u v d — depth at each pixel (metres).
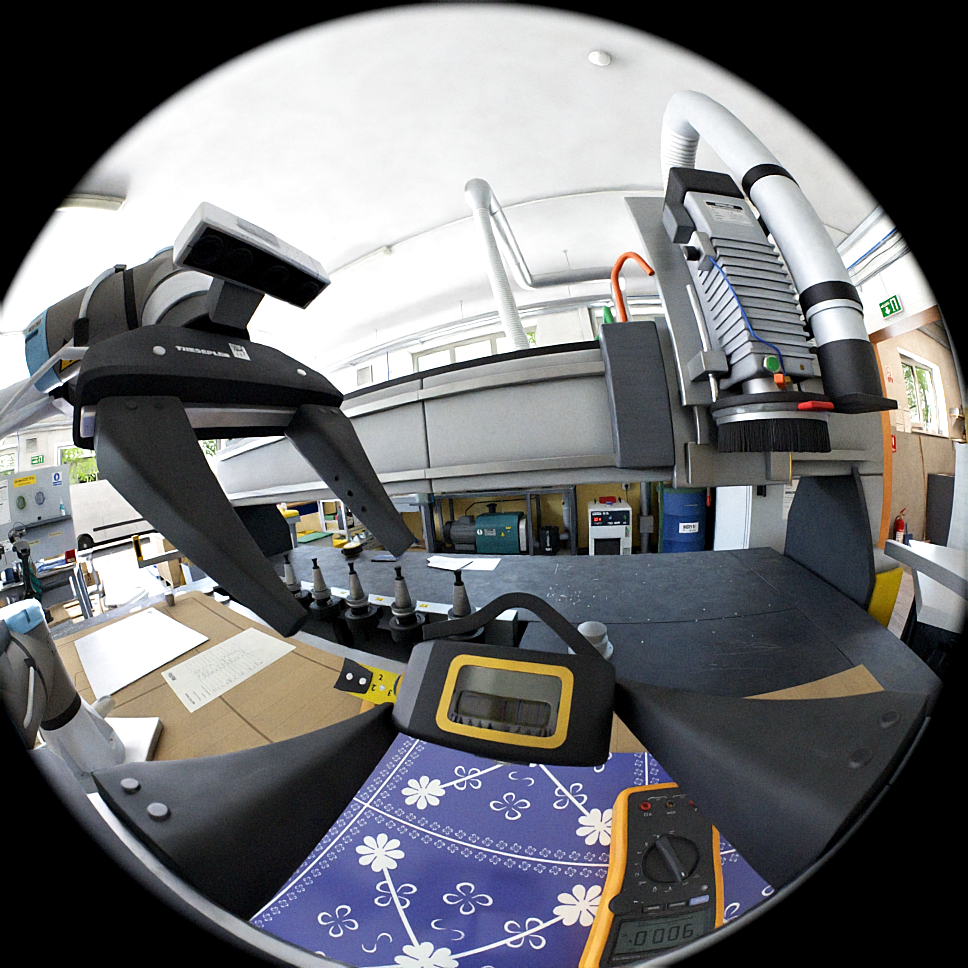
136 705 0.200
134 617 0.456
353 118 0.616
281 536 1.277
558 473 0.570
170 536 0.060
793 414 0.205
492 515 3.253
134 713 0.184
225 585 0.067
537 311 3.015
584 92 0.442
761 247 0.180
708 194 0.185
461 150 1.020
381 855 0.122
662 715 0.052
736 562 0.613
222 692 0.302
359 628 0.561
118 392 0.051
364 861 0.113
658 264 0.343
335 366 4.057
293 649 0.451
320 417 0.145
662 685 0.306
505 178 1.300
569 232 1.912
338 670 0.400
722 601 0.461
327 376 4.407
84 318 0.053
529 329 3.363
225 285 0.088
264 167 0.758
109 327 0.078
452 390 0.602
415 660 0.093
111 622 0.399
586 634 0.405
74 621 0.848
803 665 0.214
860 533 0.269
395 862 0.116
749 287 0.210
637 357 0.416
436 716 0.072
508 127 0.815
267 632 0.504
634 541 3.132
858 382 0.130
